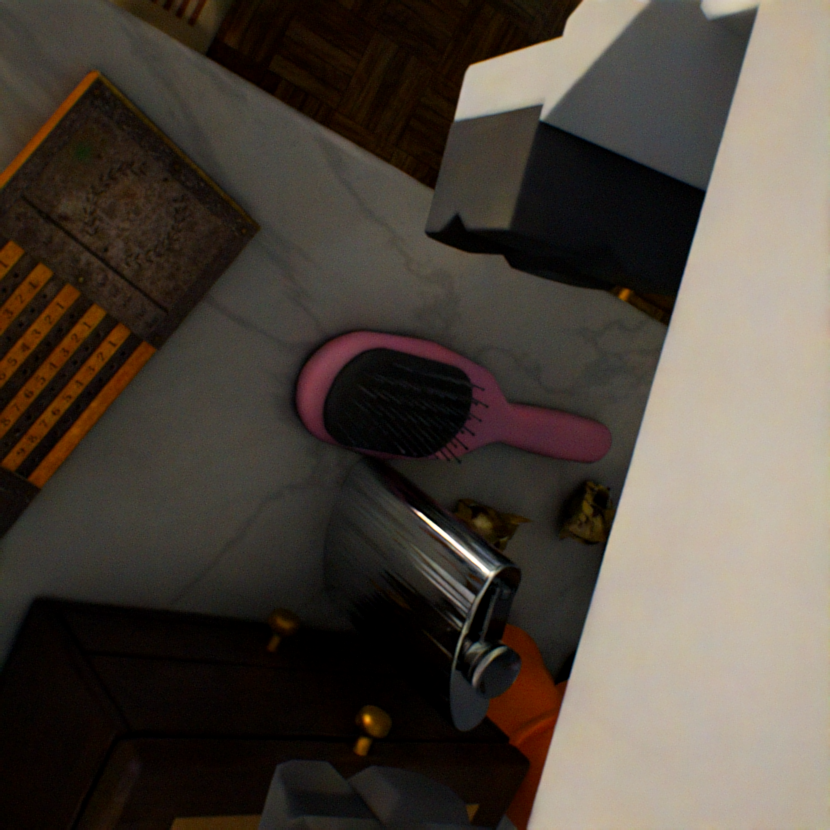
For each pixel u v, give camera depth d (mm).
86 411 459
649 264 85
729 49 71
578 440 646
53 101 409
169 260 452
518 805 601
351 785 98
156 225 442
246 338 502
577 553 724
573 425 639
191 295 465
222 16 1340
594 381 661
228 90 448
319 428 531
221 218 458
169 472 508
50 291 429
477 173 85
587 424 649
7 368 431
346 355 519
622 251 83
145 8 1280
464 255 559
